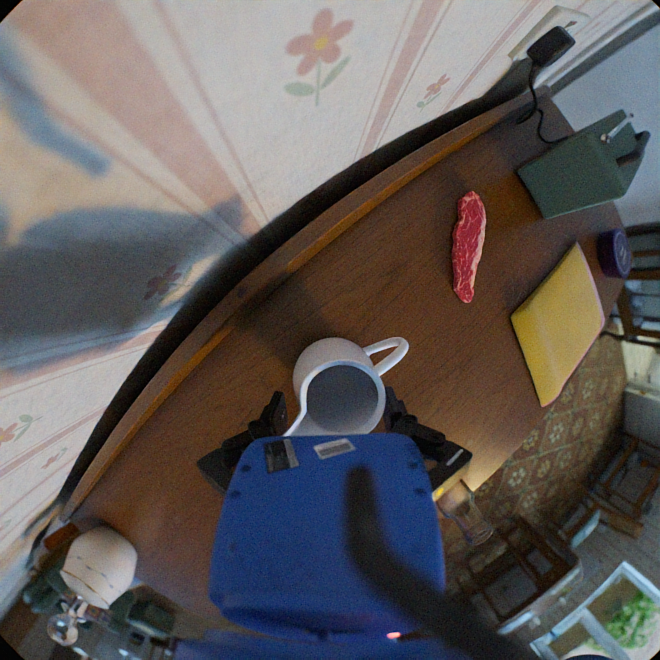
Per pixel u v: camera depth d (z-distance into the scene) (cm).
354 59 7.6
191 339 20.4
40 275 5.0
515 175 28.1
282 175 14.6
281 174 14.4
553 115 27.7
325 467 11.1
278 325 27.1
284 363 27.6
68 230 5.2
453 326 29.2
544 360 29.7
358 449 12.4
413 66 10.2
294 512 8.5
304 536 7.3
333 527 7.7
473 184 27.6
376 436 13.5
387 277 27.8
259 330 26.9
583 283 30.5
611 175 14.6
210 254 16.8
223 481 11.9
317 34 5.3
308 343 27.6
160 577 29.6
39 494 14.4
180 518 28.4
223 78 5.2
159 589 30.0
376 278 27.7
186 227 11.6
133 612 100.7
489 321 29.8
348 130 14.5
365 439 13.3
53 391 9.8
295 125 10.4
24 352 5.9
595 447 151.6
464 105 23.1
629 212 72.7
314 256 26.7
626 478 132.7
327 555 6.6
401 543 6.9
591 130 13.5
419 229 27.6
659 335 77.7
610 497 135.5
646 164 46.6
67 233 5.2
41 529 21.9
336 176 21.7
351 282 27.4
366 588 5.3
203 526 28.9
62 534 26.2
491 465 32.7
